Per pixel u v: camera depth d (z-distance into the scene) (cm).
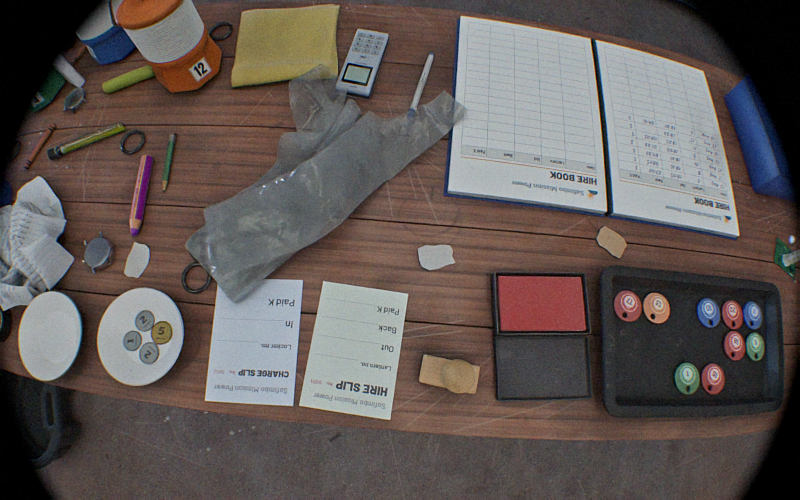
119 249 41.2
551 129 45.1
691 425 38.3
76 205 42.4
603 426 38.2
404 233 42.5
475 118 45.1
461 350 39.7
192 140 44.7
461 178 43.1
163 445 120.3
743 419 38.5
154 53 38.7
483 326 40.4
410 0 167.6
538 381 38.9
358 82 45.4
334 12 48.9
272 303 40.2
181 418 122.7
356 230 42.5
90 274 40.4
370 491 119.4
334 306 40.3
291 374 38.6
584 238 43.2
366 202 43.3
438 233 42.7
